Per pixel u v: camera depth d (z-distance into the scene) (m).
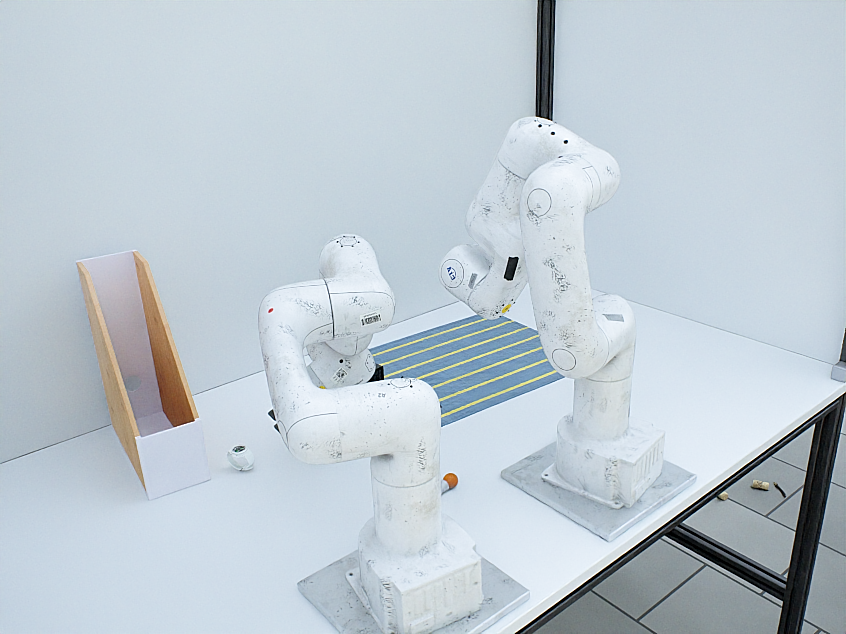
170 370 1.238
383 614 0.878
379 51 1.519
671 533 1.863
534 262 0.944
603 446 1.089
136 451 1.148
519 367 1.517
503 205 1.057
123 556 1.046
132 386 1.381
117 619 0.939
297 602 0.954
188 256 1.381
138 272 1.276
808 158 1.411
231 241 1.427
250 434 1.325
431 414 0.837
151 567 1.023
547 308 0.952
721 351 1.552
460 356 1.573
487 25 1.677
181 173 1.331
